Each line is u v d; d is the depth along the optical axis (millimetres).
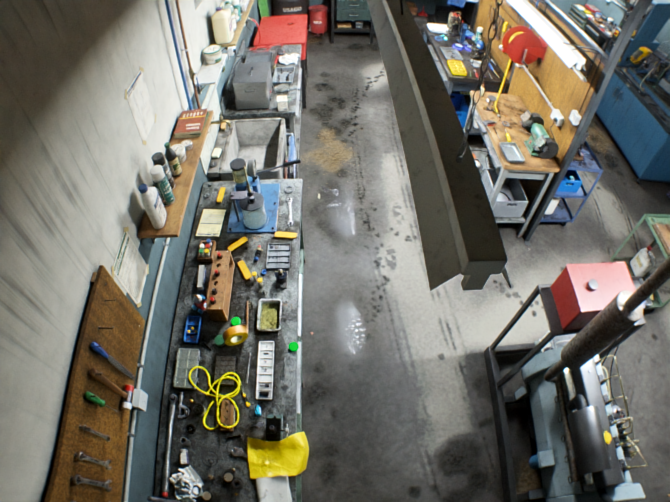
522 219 3411
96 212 1344
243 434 1781
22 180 900
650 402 2604
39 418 915
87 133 1241
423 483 2403
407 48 880
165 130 2010
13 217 869
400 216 3724
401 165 4119
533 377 2378
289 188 2683
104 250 1408
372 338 3037
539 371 2287
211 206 2595
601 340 1516
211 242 2394
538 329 3050
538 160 2900
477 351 2960
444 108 735
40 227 997
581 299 1831
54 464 919
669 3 3636
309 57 5453
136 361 1563
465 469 2444
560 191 3308
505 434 2464
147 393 1717
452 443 2559
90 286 1295
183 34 2041
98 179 1349
